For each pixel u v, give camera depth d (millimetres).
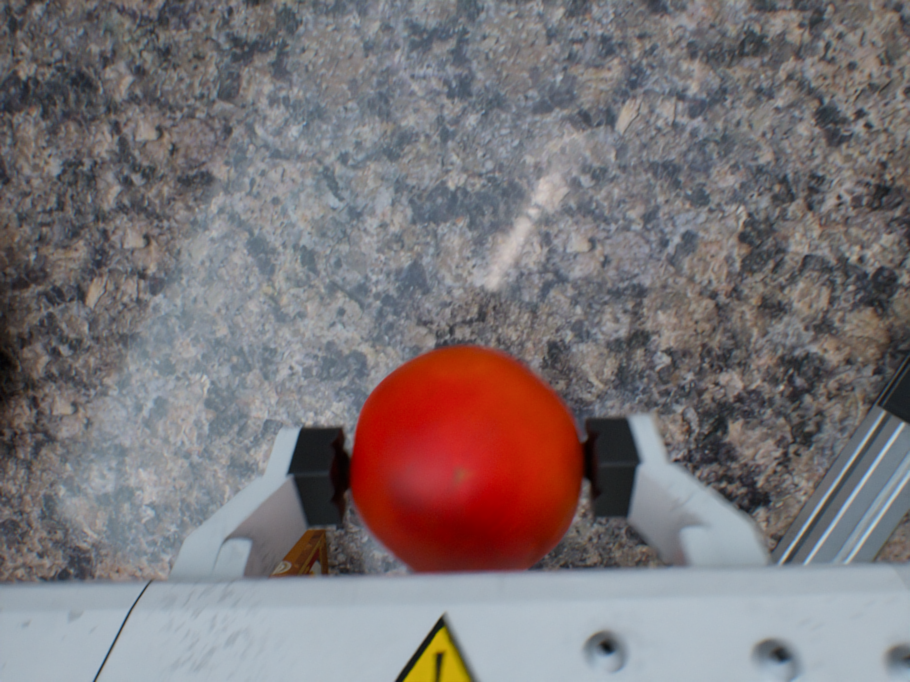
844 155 458
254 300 493
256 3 468
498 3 459
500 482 127
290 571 438
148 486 514
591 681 89
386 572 512
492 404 133
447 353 147
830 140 458
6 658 97
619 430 142
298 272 488
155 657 96
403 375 144
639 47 457
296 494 139
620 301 478
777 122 458
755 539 115
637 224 471
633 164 467
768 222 466
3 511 523
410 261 483
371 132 474
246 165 481
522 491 129
